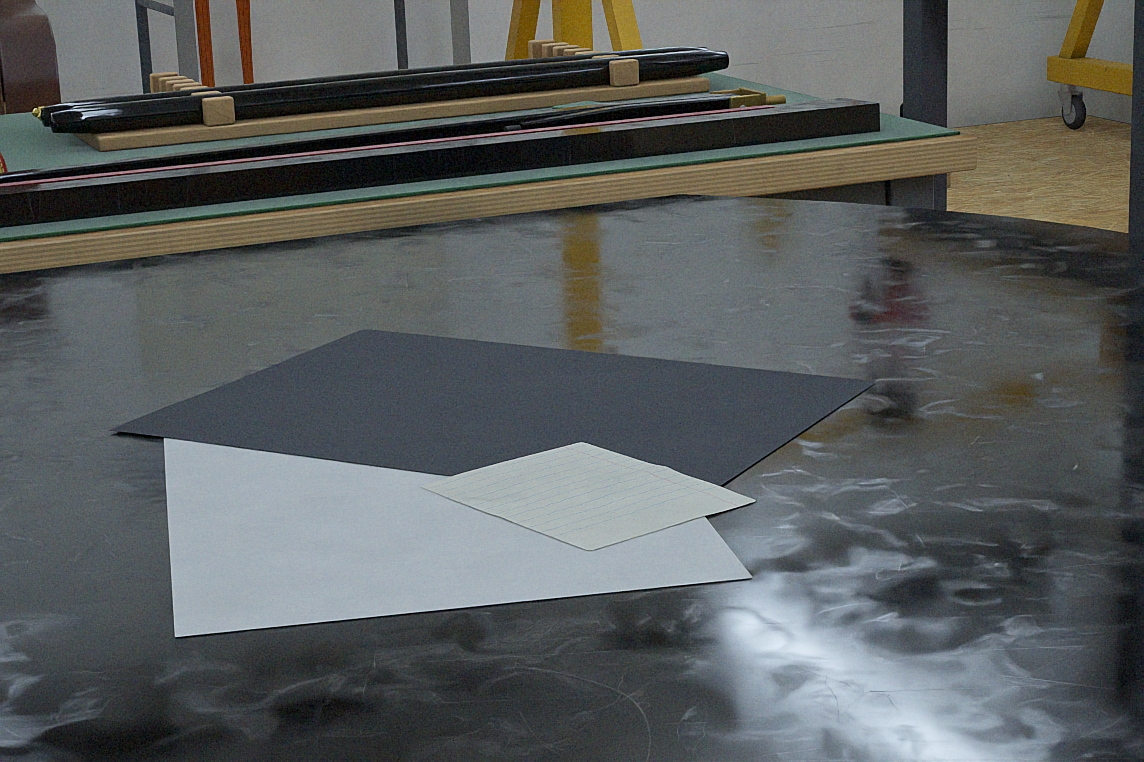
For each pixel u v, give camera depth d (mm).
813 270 1328
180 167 1587
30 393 1126
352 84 1884
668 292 1287
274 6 5731
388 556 870
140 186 1537
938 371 1101
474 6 5940
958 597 807
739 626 788
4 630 811
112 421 1071
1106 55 6611
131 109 1814
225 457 1003
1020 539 864
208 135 1827
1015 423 1012
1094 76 6295
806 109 1731
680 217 1496
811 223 1461
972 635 772
